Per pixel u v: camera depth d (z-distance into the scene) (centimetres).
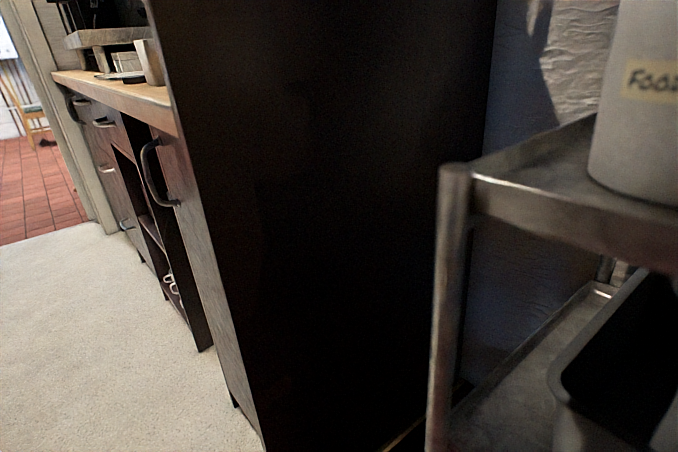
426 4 59.6
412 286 83.0
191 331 129.4
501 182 27.8
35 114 441.7
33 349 140.4
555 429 40.1
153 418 110.4
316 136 54.6
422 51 62.3
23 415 114.6
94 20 166.3
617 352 51.6
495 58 74.4
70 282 180.4
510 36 70.8
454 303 33.5
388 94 60.6
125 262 193.8
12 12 187.2
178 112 42.1
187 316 125.4
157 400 116.0
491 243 90.2
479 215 31.5
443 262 31.7
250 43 44.5
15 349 141.1
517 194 27.1
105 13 173.0
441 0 61.3
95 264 194.2
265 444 69.2
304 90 51.0
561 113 68.7
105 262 195.3
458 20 65.2
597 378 48.1
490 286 94.7
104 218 220.4
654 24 24.6
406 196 71.7
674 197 26.5
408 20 58.3
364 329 76.9
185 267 119.4
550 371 38.6
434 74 65.8
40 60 181.4
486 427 47.4
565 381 39.9
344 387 79.1
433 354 37.0
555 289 81.1
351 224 64.8
